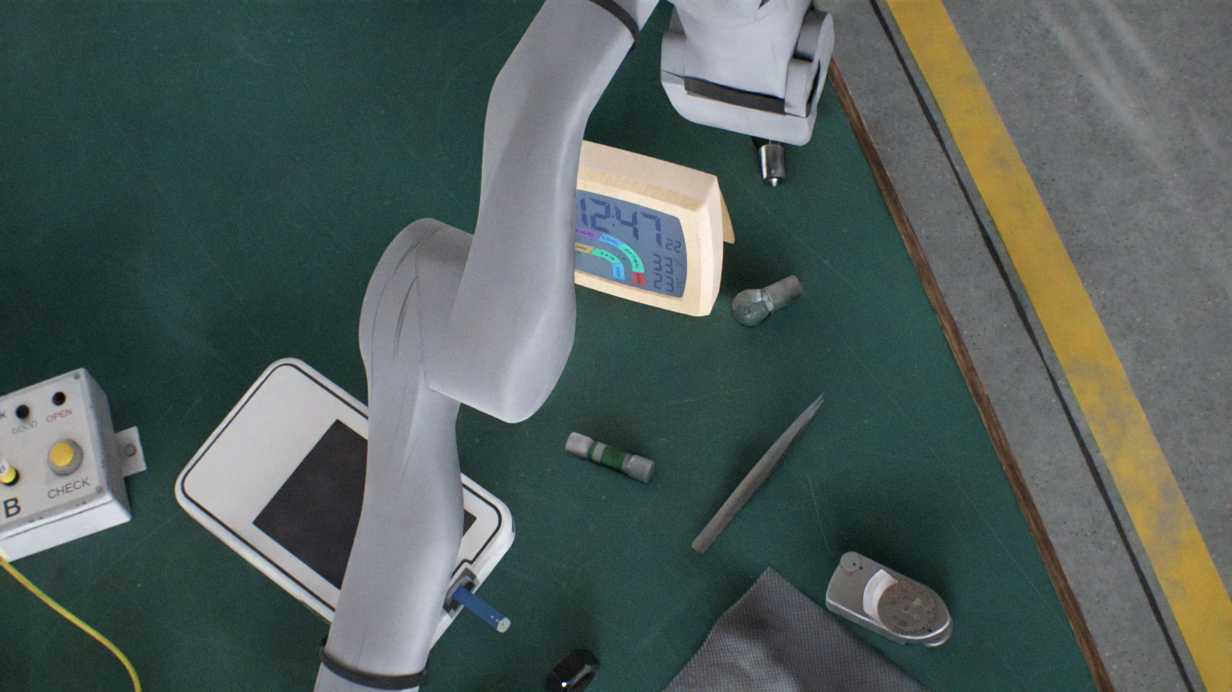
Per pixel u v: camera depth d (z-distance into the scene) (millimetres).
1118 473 1847
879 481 1071
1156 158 2001
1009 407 1891
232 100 1233
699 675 1030
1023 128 2033
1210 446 1850
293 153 1209
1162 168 1995
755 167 1170
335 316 1153
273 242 1181
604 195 1056
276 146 1213
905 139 2041
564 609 1056
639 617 1050
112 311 1171
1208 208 1968
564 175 731
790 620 1037
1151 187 1986
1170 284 1933
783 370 1107
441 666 1048
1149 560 1805
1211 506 1822
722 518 1067
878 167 1162
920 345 1106
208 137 1222
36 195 1217
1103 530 1823
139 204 1205
